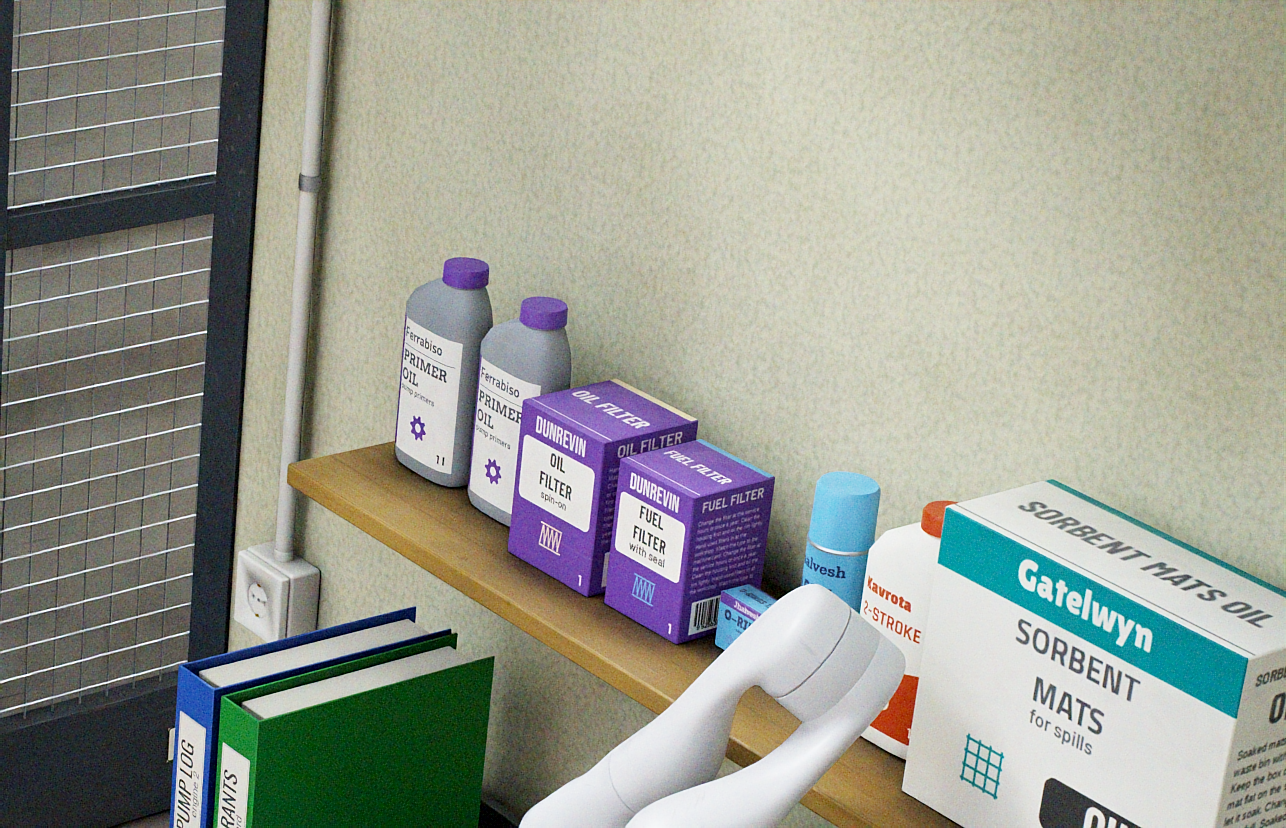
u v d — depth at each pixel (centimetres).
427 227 342.9
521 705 345.0
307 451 367.9
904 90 285.5
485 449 317.5
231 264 372.1
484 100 331.6
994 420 284.1
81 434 534.3
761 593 295.4
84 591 517.6
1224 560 266.8
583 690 336.3
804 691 260.7
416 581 355.9
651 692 289.1
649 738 274.2
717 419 312.5
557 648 298.6
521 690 344.5
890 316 291.8
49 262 518.4
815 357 300.3
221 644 388.3
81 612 547.6
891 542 276.1
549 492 305.9
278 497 374.2
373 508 319.3
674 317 314.7
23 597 539.5
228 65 365.4
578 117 320.6
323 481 324.4
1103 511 266.1
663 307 315.7
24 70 475.4
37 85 505.3
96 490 540.2
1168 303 266.5
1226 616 249.7
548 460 305.1
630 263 318.4
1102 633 254.1
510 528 311.4
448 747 330.9
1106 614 253.4
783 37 296.1
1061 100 271.6
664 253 314.2
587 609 302.3
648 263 316.3
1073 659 257.0
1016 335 280.3
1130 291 269.5
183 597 559.1
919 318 289.0
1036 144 274.6
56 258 518.9
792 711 263.6
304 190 353.9
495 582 306.2
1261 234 257.9
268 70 360.5
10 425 525.5
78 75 481.9
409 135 342.5
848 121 291.5
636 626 299.8
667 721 272.5
